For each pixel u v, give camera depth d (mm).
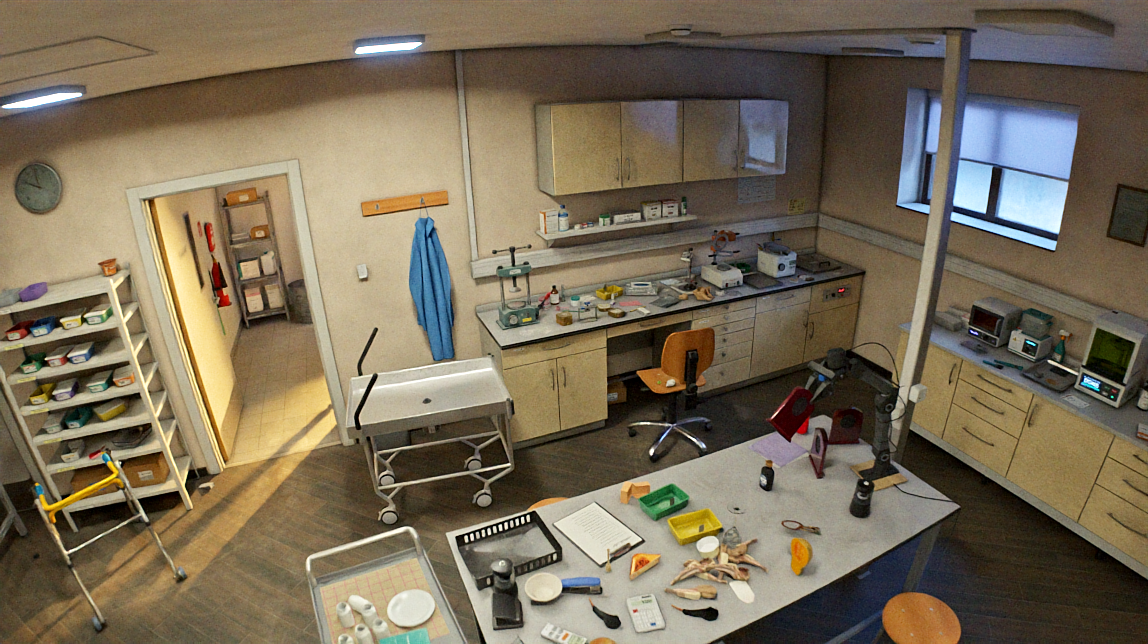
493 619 1895
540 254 4338
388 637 1645
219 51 1916
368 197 3766
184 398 3688
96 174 3003
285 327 6535
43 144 2804
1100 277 3020
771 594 1947
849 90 4647
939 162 2089
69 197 2974
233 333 6061
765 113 4348
